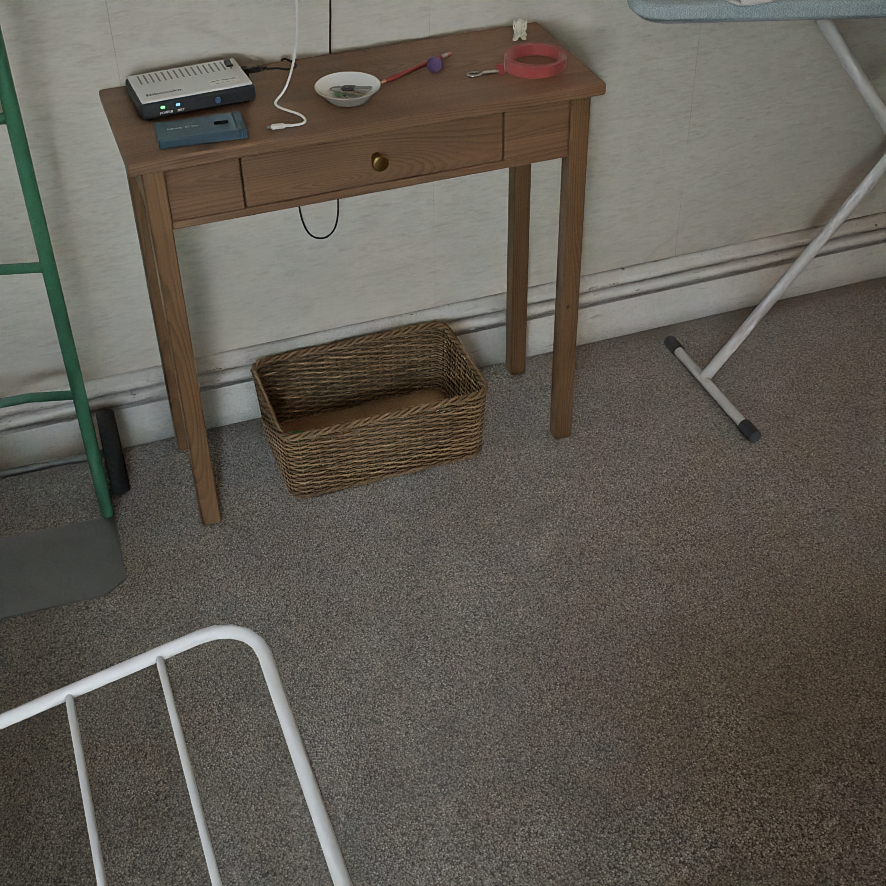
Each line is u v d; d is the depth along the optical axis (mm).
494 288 2750
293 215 2483
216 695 2137
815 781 1982
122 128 2065
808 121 2772
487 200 2613
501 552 2388
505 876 1865
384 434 2477
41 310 2421
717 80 2631
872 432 2641
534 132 2201
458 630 2239
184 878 1873
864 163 2895
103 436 2428
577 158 2253
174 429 2613
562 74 2196
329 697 2129
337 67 2237
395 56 2270
